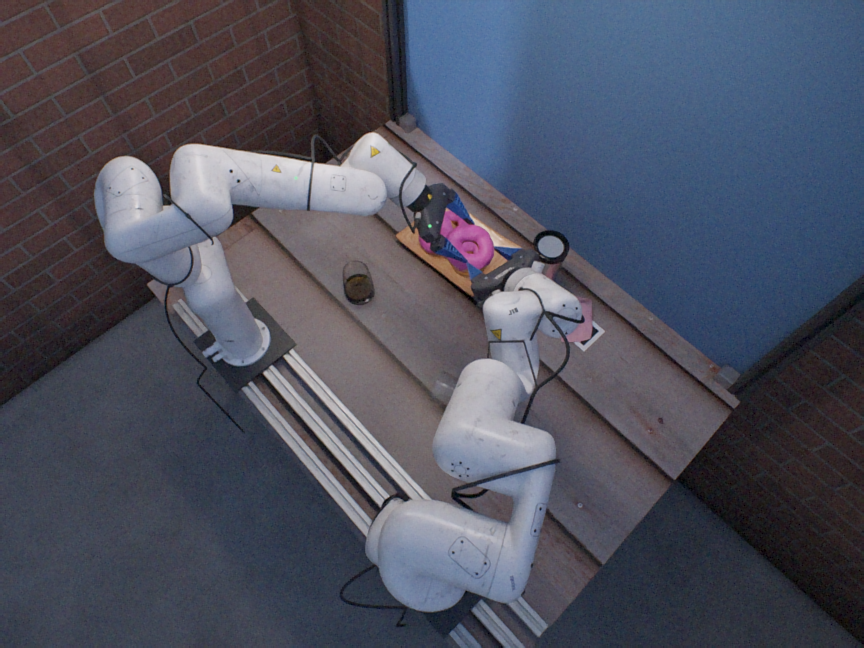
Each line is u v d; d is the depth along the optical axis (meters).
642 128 1.161
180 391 2.232
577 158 1.358
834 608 1.831
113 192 0.876
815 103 0.880
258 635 1.852
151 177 0.916
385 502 0.963
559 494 1.299
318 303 1.519
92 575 1.928
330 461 1.330
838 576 1.704
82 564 1.943
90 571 1.933
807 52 0.843
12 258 1.833
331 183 0.944
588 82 1.190
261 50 1.996
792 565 1.860
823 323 1.085
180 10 1.700
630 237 1.392
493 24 1.287
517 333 0.881
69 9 1.486
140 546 1.972
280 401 1.395
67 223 1.895
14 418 2.176
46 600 1.890
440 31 1.437
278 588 1.916
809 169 0.953
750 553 1.973
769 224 1.078
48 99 1.597
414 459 1.333
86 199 1.888
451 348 1.462
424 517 0.664
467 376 0.765
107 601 1.892
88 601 1.891
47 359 2.213
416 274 1.562
